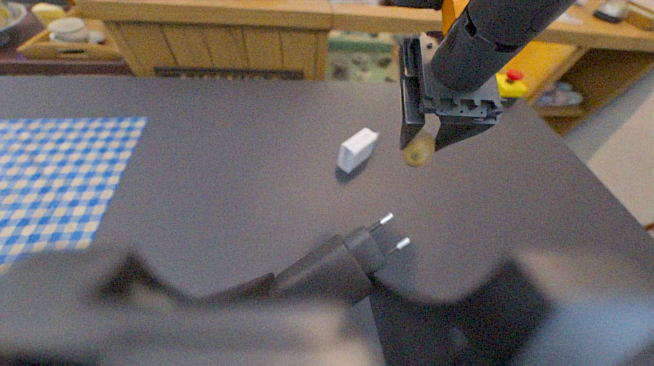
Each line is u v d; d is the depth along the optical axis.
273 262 0.336
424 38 0.229
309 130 0.502
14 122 0.441
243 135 0.476
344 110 0.552
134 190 0.382
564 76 1.007
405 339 0.084
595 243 0.402
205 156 0.436
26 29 0.792
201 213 0.369
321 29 0.572
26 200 0.354
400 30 0.575
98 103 0.493
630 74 0.803
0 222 0.331
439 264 0.356
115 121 0.466
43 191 0.365
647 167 0.802
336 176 0.436
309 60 0.637
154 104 0.506
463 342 0.053
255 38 0.575
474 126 0.236
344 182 0.430
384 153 0.482
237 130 0.483
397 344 0.092
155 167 0.412
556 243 0.395
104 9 0.478
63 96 0.496
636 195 0.832
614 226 0.427
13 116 0.451
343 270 0.121
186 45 0.572
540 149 0.536
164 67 0.609
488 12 0.152
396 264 0.350
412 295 0.087
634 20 0.699
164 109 0.500
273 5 0.519
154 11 0.491
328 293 0.120
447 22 0.224
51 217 0.343
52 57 0.673
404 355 0.085
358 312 0.308
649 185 0.799
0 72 0.666
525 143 0.543
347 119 0.534
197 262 0.326
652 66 0.761
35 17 0.845
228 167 0.426
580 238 0.405
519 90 0.584
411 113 0.234
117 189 0.380
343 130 0.512
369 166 0.458
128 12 0.487
